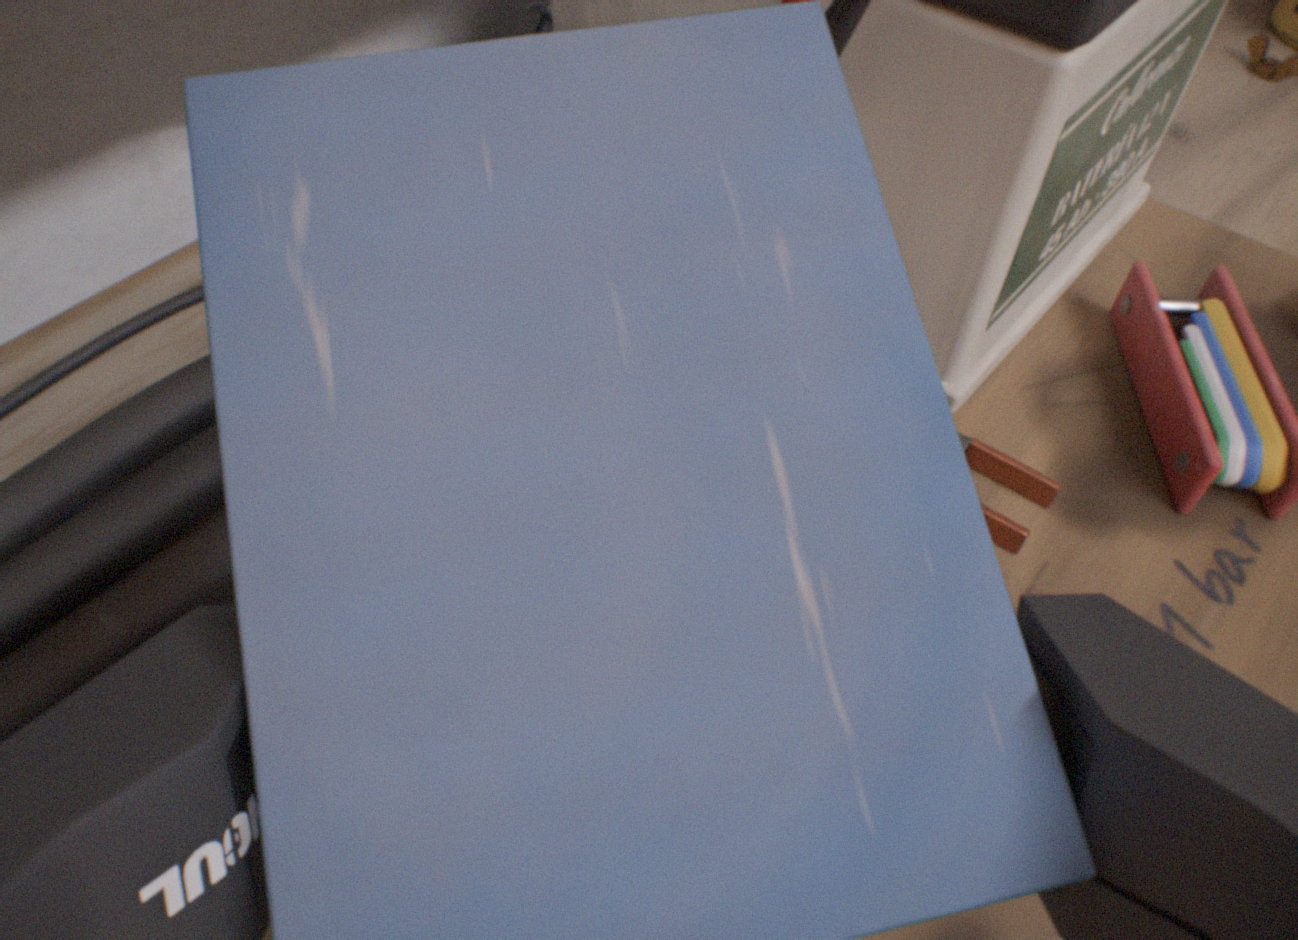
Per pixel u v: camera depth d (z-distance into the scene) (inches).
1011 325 15.21
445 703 3.39
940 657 3.58
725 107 4.19
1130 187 16.91
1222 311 14.63
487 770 3.35
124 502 12.31
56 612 11.82
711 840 3.34
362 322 3.77
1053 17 10.31
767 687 3.50
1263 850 2.91
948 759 3.48
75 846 2.85
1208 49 24.03
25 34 14.24
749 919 3.27
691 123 4.16
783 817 3.38
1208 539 13.28
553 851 3.29
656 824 3.34
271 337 3.72
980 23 11.01
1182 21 13.29
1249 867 2.97
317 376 3.69
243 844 3.44
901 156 12.64
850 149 4.18
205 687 3.43
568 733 3.40
